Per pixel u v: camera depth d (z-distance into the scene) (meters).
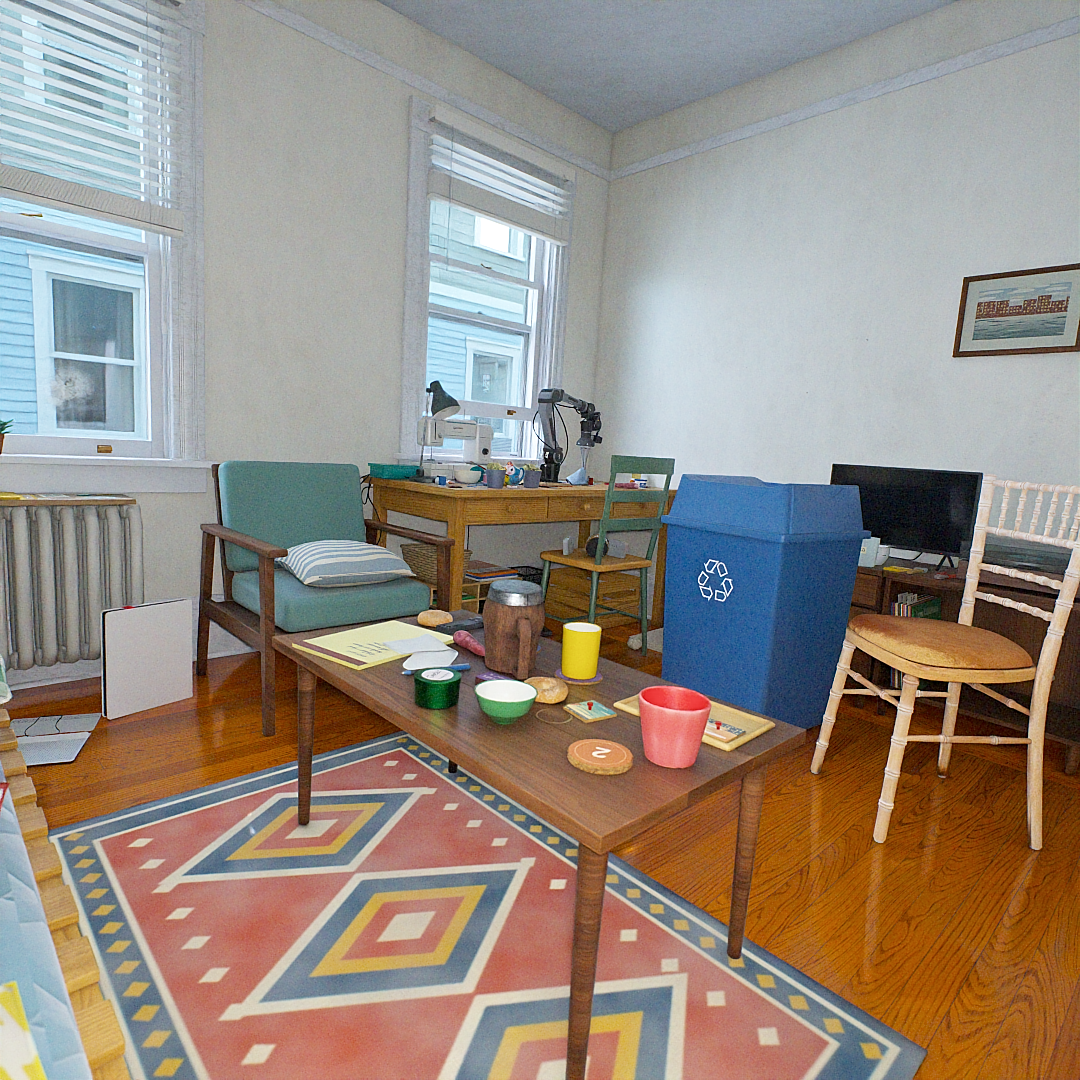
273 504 2.465
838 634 2.328
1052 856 1.651
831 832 1.696
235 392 2.628
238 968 1.147
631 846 1.582
